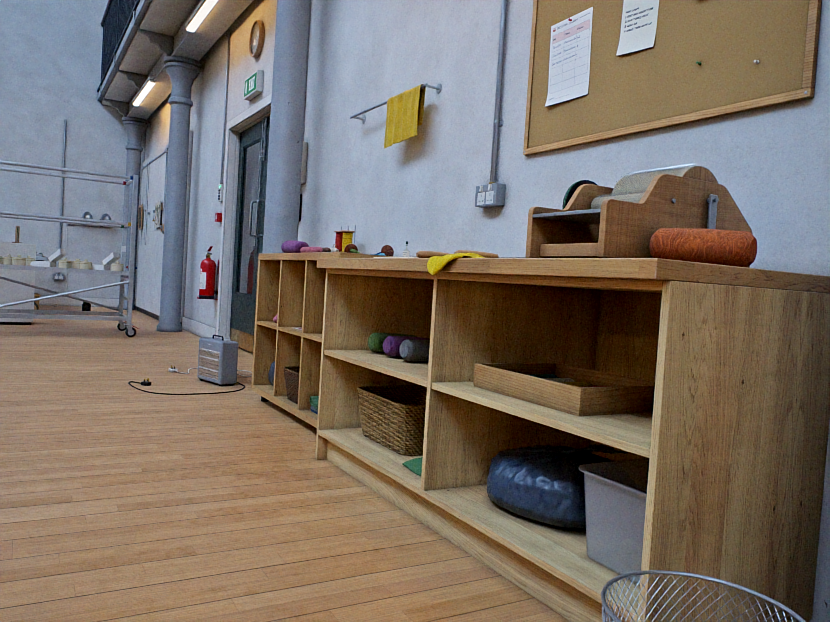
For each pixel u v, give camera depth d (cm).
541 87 253.8
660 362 124.5
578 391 155.1
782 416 142.7
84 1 1057.4
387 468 215.9
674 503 127.5
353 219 397.6
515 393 174.7
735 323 133.1
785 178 172.1
